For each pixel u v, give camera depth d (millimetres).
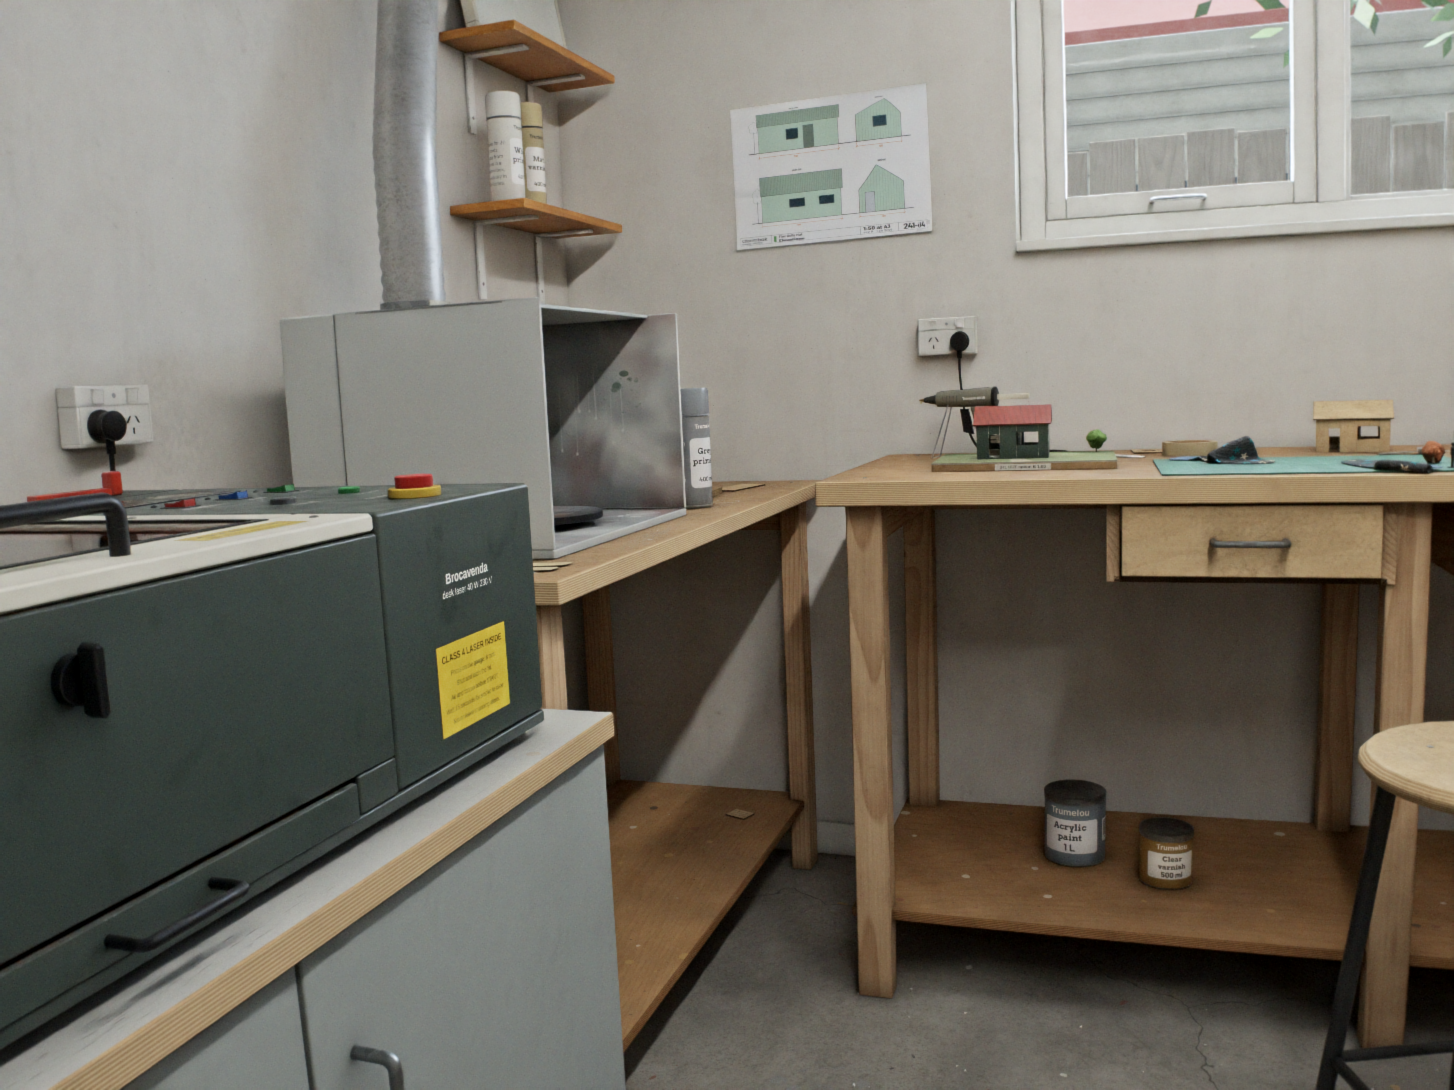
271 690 753
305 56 1798
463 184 2243
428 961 879
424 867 858
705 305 2569
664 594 2697
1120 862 2137
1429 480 1594
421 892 871
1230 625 2311
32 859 581
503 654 1039
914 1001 1993
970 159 2347
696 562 2661
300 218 1794
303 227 1801
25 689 578
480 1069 950
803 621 2487
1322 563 1663
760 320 2534
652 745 2761
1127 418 2320
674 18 2501
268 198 1724
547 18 2455
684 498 1935
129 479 1481
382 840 860
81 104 1400
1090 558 2381
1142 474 1768
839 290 2470
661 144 2550
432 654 932
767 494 2235
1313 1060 1747
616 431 1956
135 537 875
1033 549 2416
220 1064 671
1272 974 2010
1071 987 2010
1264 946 1801
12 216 1312
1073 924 1905
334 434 1575
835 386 2502
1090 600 2393
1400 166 3465
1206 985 1988
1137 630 2371
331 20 1857
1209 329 2248
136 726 647
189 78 1569
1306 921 1864
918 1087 1745
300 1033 739
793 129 2452
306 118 1803
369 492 1052
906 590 2425
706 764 2723
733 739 2692
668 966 1832
